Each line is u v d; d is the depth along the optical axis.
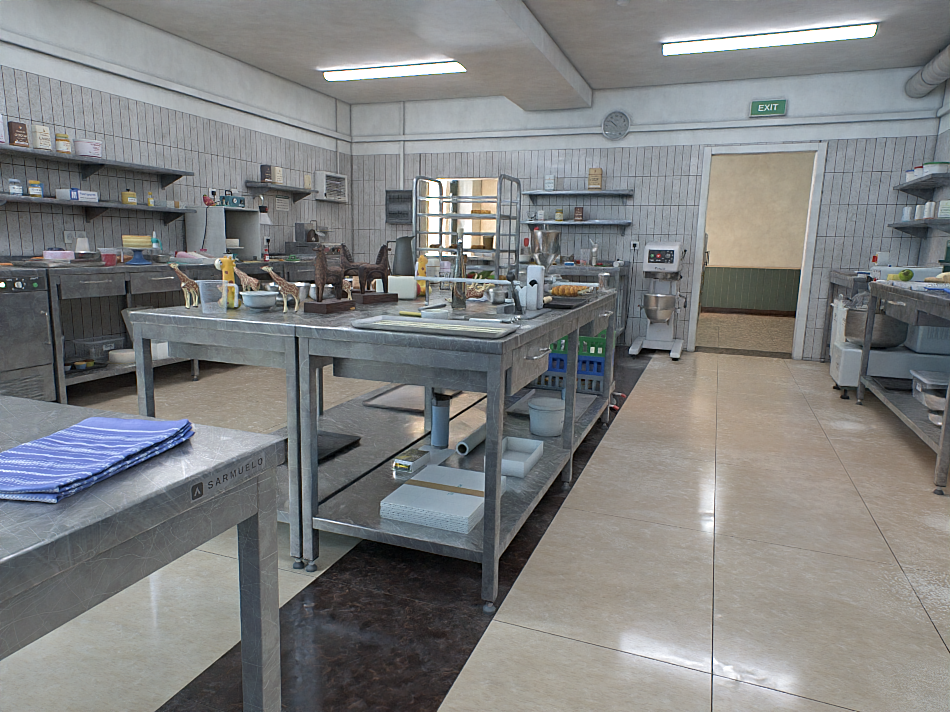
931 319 3.555
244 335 2.135
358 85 6.954
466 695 1.619
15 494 0.670
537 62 5.250
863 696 1.664
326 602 2.013
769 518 2.718
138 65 5.111
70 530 0.610
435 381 2.034
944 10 4.527
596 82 6.588
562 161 7.126
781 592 2.141
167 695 1.604
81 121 4.704
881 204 6.137
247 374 5.281
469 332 1.861
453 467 2.652
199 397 4.502
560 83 5.919
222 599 2.020
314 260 6.360
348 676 1.679
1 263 4.134
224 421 3.936
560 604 2.031
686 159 6.674
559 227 7.249
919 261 6.056
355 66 6.195
